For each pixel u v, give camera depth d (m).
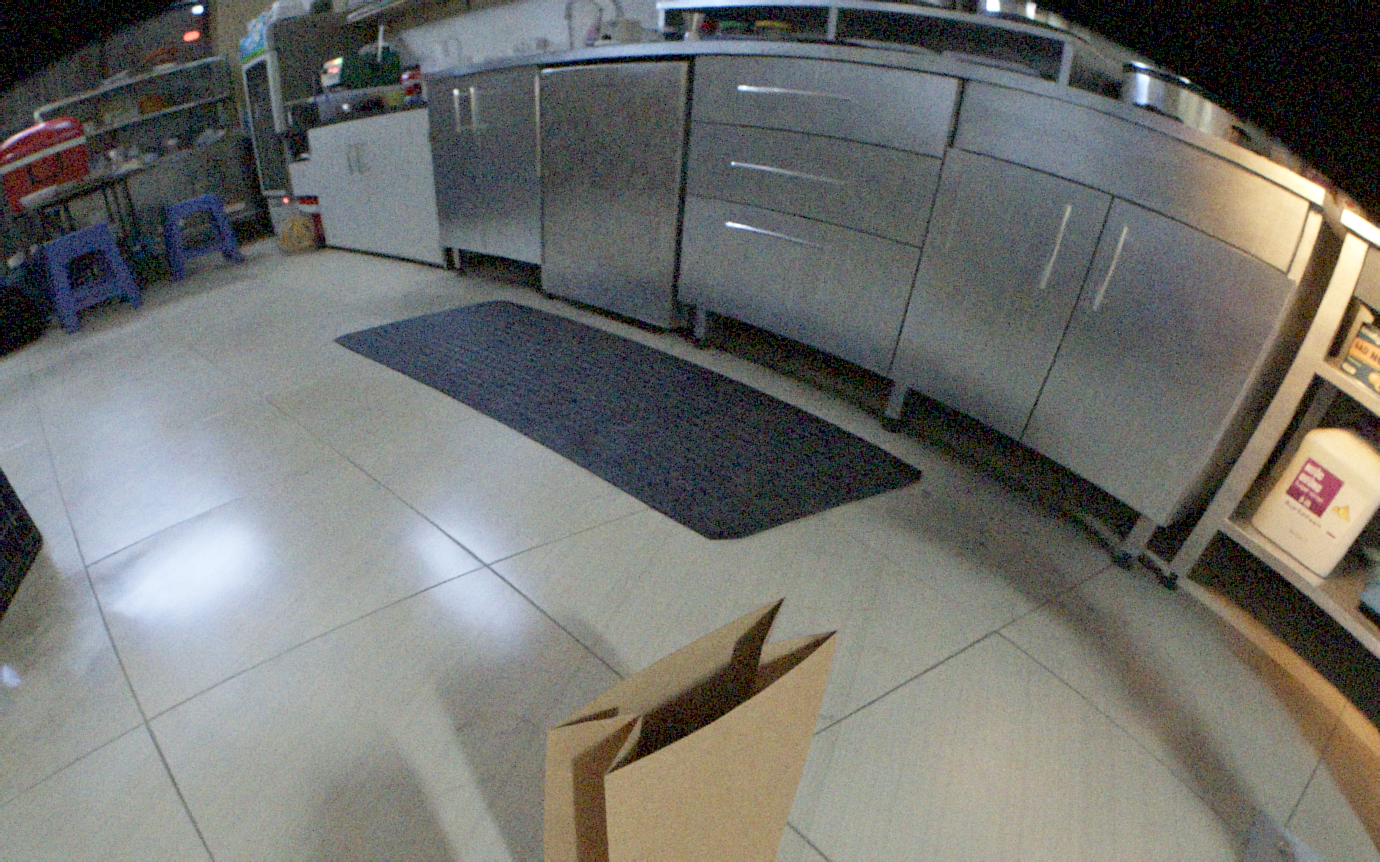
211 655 0.866
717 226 1.106
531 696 0.824
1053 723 0.829
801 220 0.968
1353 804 0.786
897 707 0.830
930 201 0.768
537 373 1.335
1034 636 0.917
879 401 1.333
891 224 0.855
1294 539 0.793
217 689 0.834
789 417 1.237
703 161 0.983
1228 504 0.828
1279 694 0.900
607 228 1.308
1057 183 0.589
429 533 1.001
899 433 1.245
